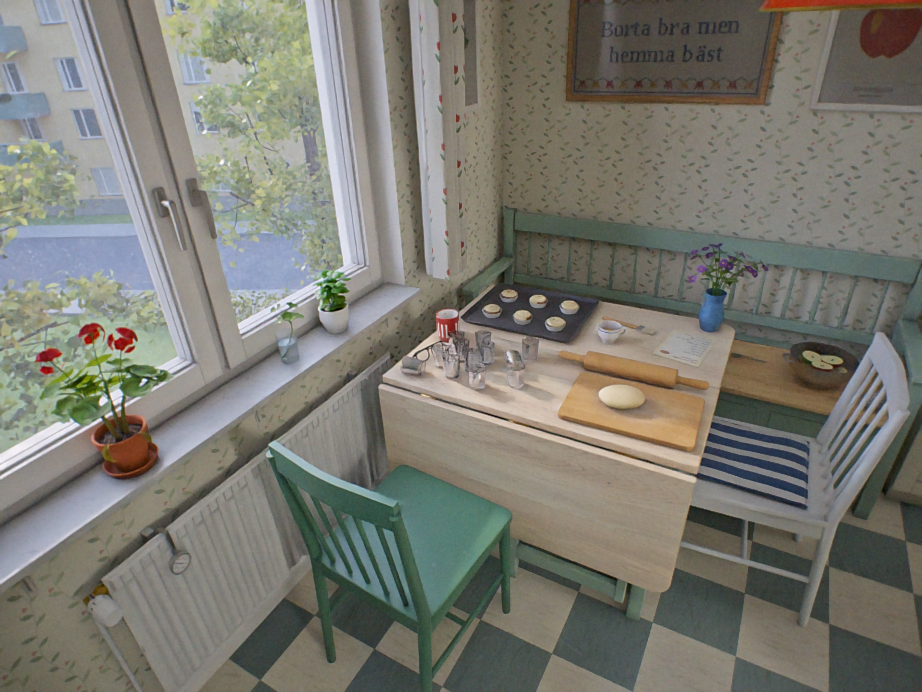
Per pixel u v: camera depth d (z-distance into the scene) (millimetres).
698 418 1489
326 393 1909
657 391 1605
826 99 1966
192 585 1464
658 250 2532
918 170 1939
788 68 1993
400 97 1908
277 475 1326
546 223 2678
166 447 1377
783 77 2012
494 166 2643
